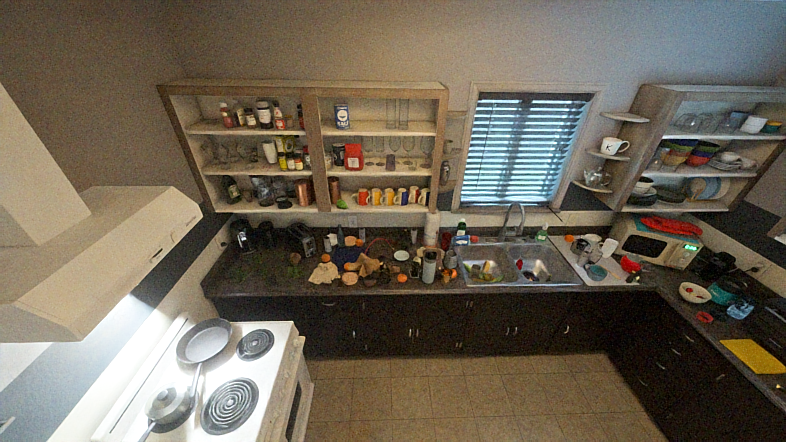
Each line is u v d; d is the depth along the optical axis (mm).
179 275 1611
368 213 2262
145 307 1379
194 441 1174
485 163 2112
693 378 1745
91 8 1130
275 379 1389
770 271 1838
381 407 2118
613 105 1859
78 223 915
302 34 1582
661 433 2011
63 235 861
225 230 2085
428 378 2302
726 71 1767
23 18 915
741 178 1966
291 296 1864
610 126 1938
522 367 2392
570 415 2096
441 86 1589
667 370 1905
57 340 726
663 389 1933
